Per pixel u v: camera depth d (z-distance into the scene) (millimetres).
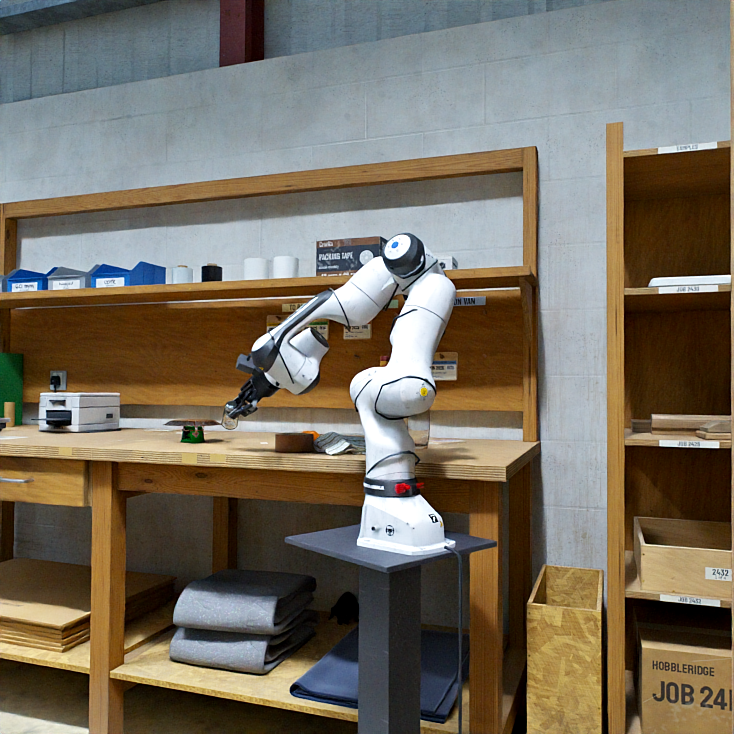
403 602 1508
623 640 1819
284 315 2649
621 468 1832
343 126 2665
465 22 2715
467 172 2407
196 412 2852
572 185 2374
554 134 2399
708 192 2179
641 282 2272
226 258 2823
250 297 2656
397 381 1458
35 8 3261
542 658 1846
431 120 2548
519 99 2442
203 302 2796
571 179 2376
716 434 1795
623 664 1818
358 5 2869
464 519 2469
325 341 1794
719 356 2189
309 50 2939
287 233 2733
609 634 1831
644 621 2023
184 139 2905
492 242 2461
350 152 2652
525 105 2434
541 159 2411
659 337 2249
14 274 2827
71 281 2689
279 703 1847
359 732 1541
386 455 1504
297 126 2730
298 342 1774
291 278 2347
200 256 2864
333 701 1838
